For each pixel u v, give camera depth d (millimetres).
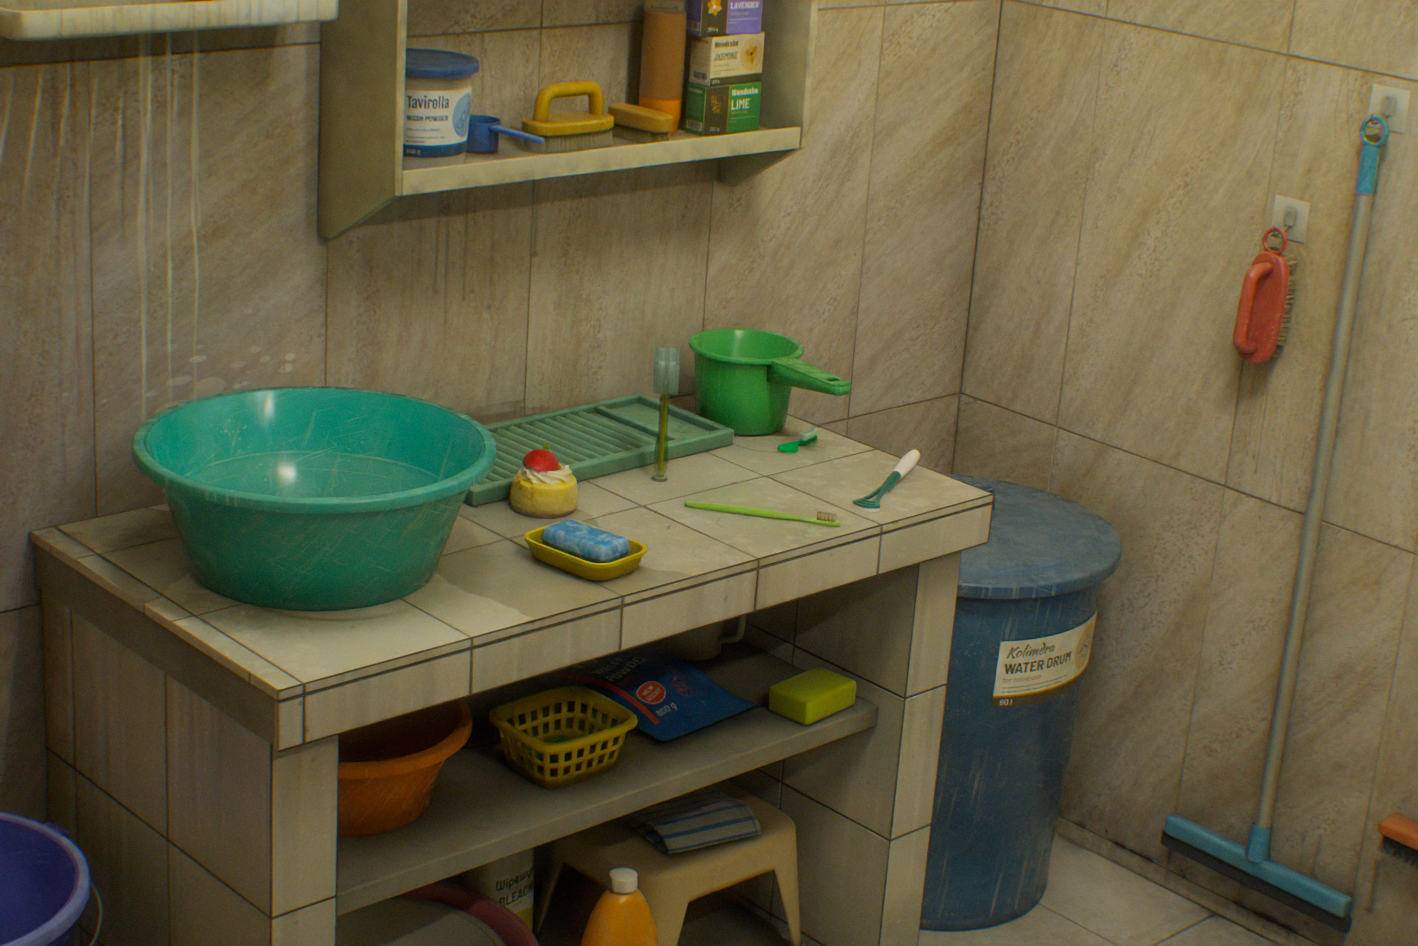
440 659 2353
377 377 2831
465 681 2384
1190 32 3171
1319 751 3223
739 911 3233
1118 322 3350
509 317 2944
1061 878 3477
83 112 2463
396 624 2391
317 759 2321
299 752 2302
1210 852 3346
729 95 2956
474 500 2723
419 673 2339
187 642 2347
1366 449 3083
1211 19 3142
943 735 3192
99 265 2529
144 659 2440
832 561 2723
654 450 2905
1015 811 3262
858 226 3335
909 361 3497
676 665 2957
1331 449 3094
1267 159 3117
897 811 3003
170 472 2357
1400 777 3133
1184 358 3275
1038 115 3391
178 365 2634
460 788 2688
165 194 2559
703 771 2784
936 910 3294
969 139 3444
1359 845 3201
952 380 3579
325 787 2338
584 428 2973
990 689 3166
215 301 2643
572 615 2461
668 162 2848
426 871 2522
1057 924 3347
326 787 2339
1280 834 3297
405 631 2376
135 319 2579
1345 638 3159
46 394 2531
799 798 3125
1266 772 3249
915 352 3500
